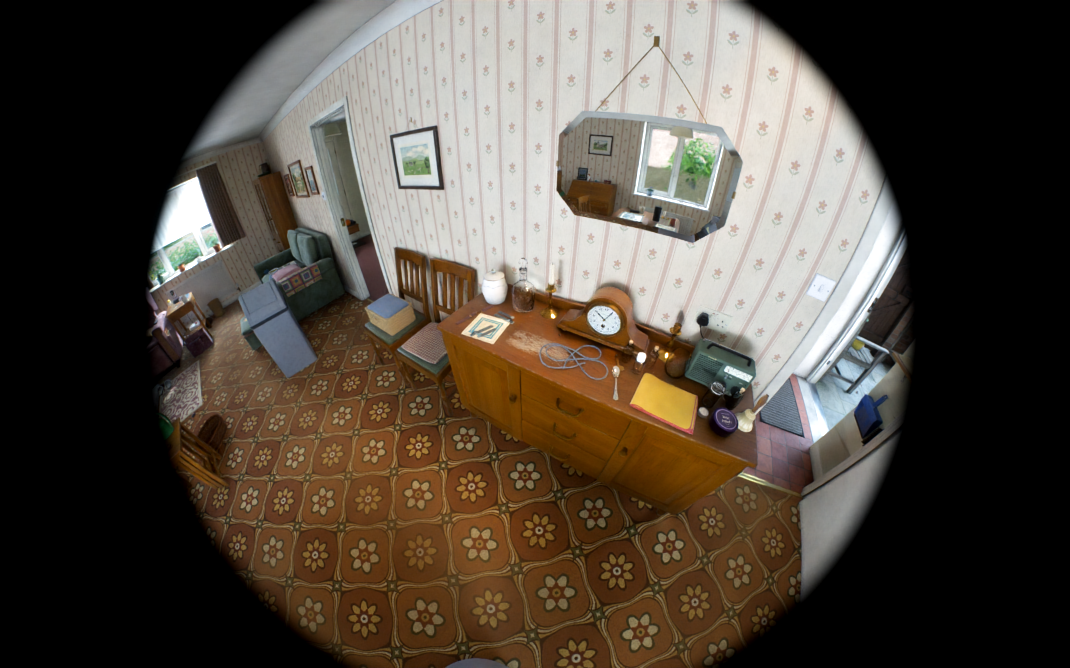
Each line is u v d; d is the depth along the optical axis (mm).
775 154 531
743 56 424
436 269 1639
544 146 919
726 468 714
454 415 1726
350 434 1536
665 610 796
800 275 654
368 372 1998
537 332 1139
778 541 922
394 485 1305
